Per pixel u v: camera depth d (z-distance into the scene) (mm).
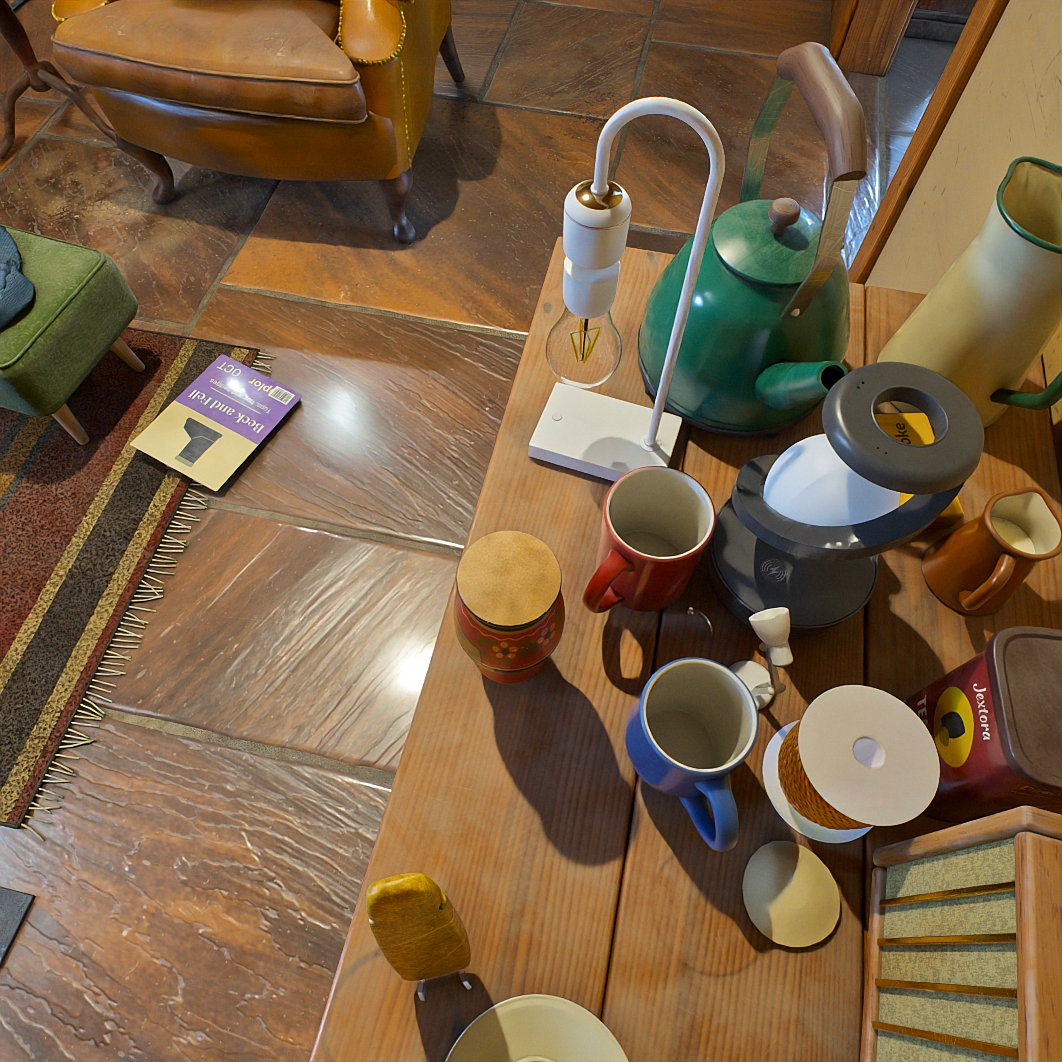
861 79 2262
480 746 545
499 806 525
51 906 1151
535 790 530
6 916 1138
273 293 1802
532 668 496
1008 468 670
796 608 560
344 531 1483
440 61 2286
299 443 1583
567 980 474
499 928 488
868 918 493
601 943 484
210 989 1101
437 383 1668
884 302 770
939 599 606
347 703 1312
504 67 2275
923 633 591
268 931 1138
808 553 474
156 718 1297
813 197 1990
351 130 1585
